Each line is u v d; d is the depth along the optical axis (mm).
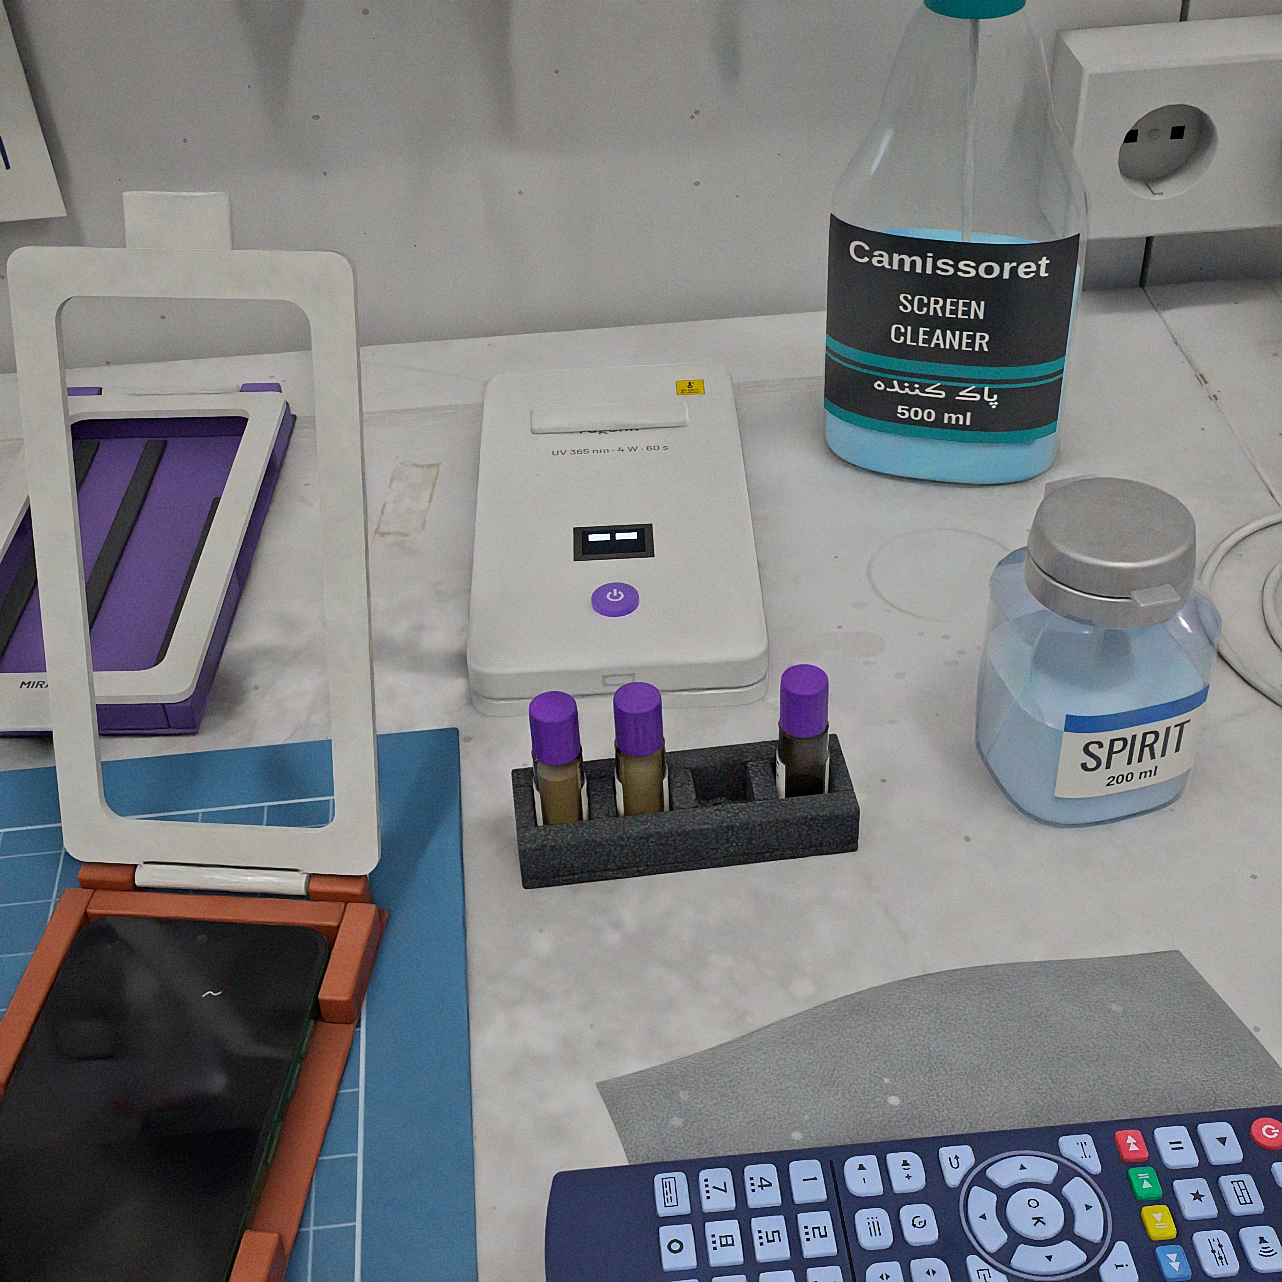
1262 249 802
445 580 649
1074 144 711
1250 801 547
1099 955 503
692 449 671
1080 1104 464
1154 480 680
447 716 591
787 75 733
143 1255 421
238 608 641
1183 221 735
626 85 730
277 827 507
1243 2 731
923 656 606
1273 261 806
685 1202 420
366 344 793
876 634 616
